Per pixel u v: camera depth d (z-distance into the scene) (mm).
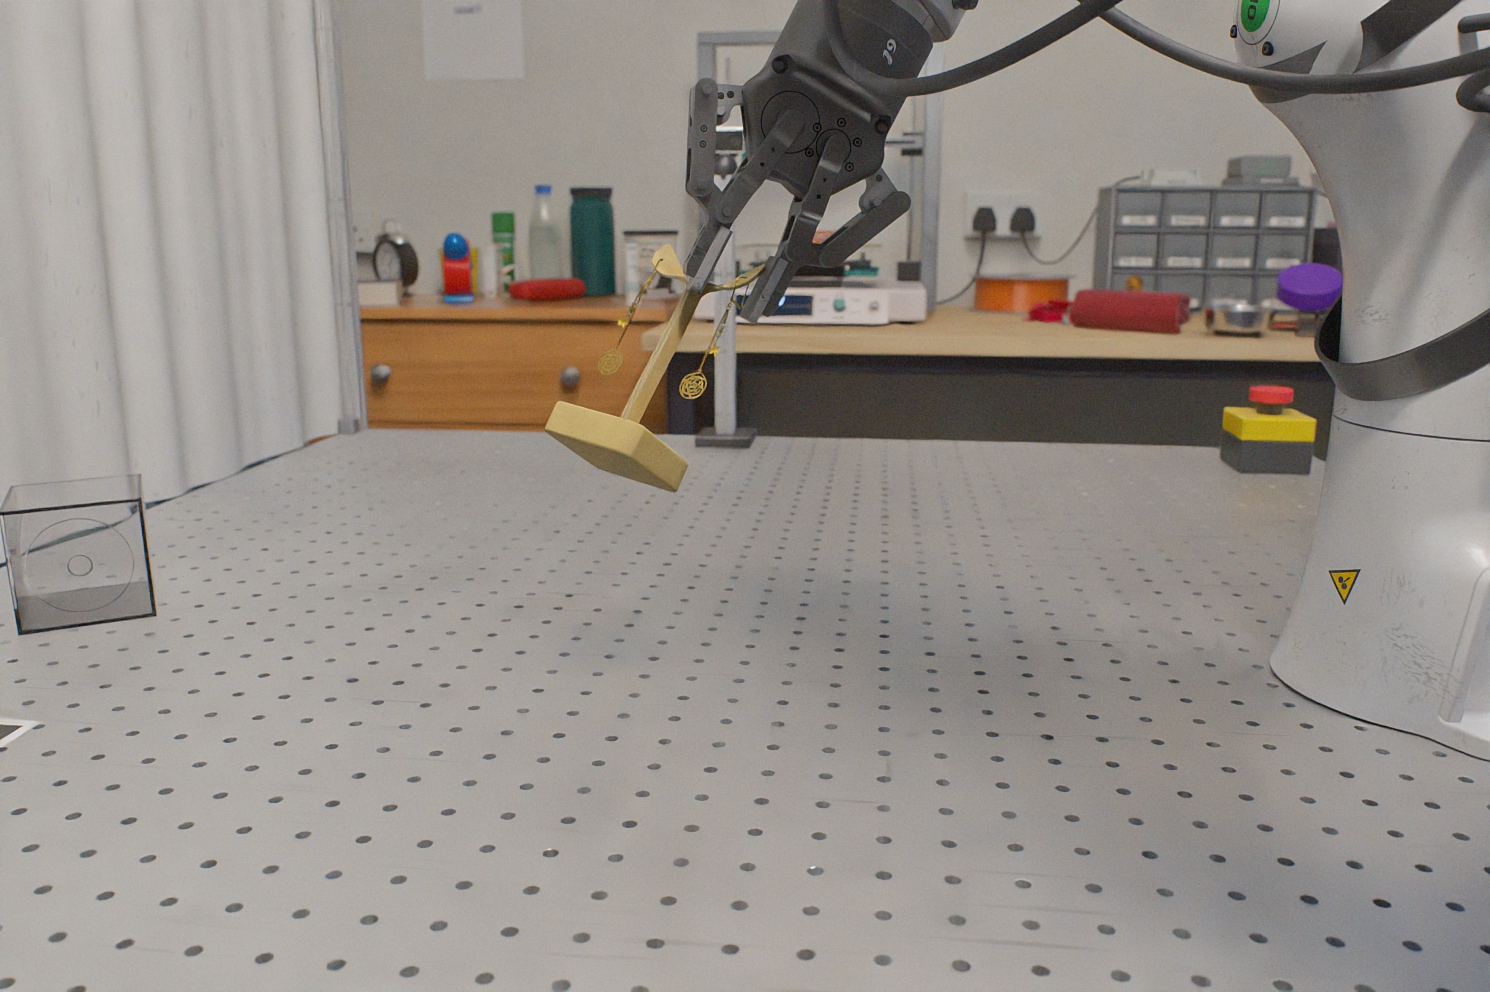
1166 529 892
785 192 2272
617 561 810
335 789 483
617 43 2245
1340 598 561
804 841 443
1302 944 376
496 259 2211
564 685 593
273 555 825
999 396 2314
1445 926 384
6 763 503
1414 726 530
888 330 1748
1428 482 523
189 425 1032
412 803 472
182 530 892
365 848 437
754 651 640
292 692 583
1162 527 898
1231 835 445
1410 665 531
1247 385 2249
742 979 362
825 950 376
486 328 1971
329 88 1229
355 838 444
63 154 851
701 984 359
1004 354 1648
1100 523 910
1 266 794
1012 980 360
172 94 983
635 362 1952
